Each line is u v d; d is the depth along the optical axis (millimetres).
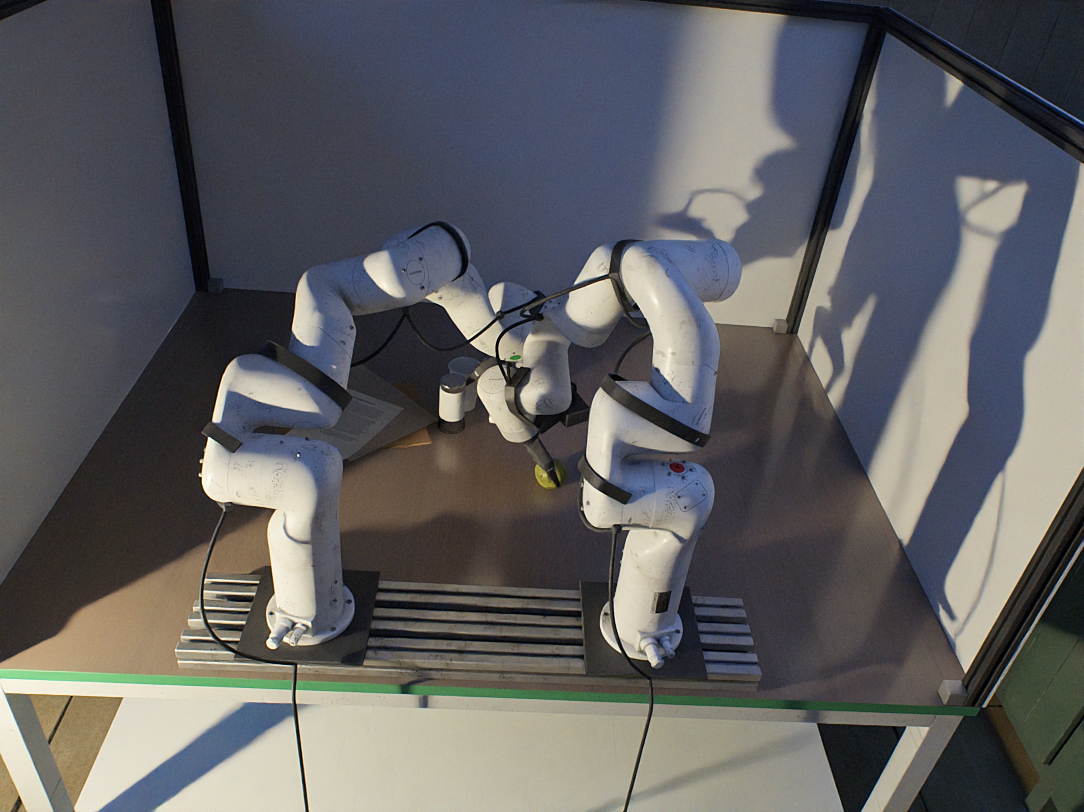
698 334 1076
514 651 1284
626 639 1294
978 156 1440
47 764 1413
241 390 1128
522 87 1898
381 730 1813
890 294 1728
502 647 1286
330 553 1196
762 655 1372
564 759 1799
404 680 1271
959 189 1493
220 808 1647
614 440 1099
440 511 1572
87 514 1482
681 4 1783
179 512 1507
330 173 1998
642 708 1327
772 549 1574
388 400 1828
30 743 1353
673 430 1104
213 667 1250
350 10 1801
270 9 1796
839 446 1856
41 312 1410
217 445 1103
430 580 1434
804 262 2145
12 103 1289
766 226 2100
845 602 1484
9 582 1348
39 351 1412
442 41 1840
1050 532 1151
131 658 1257
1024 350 1282
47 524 1454
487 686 1276
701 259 1117
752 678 1295
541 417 1473
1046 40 2485
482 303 1431
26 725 1337
